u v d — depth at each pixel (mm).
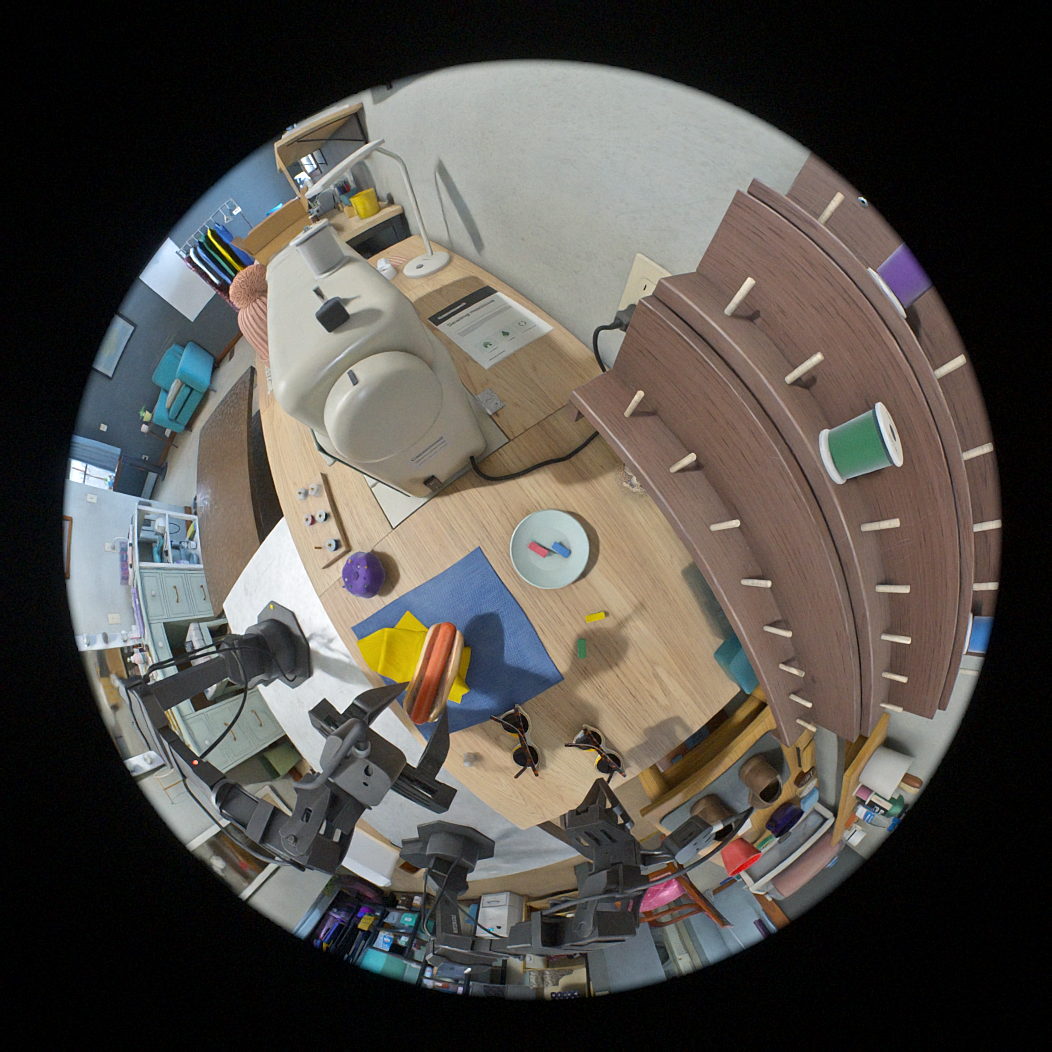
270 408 387
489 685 333
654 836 899
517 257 322
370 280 105
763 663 158
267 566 443
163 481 1193
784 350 92
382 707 219
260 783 595
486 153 124
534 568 342
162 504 792
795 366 92
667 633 340
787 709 151
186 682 131
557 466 365
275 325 104
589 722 327
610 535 355
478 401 370
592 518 357
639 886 75
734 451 133
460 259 423
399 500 361
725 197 62
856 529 84
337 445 132
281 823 54
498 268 385
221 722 518
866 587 80
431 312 401
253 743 624
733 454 135
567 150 90
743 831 260
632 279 214
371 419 130
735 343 95
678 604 344
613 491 361
